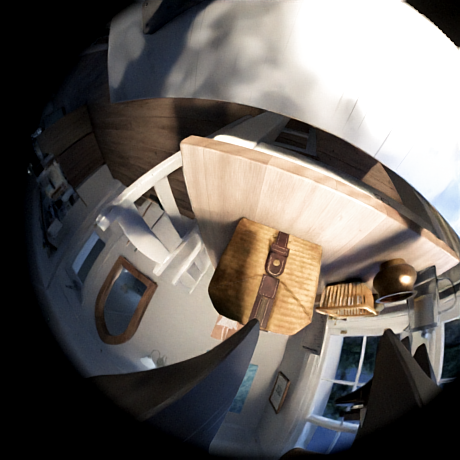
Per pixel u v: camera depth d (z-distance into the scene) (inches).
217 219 10.71
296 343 39.52
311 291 7.15
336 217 7.32
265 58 3.11
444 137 2.41
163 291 48.50
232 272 6.94
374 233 7.25
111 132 41.58
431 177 3.79
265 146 9.60
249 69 3.51
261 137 10.02
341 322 31.11
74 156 34.26
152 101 29.35
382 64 2.04
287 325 5.60
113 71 2.71
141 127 37.66
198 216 11.30
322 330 13.88
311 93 3.74
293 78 3.50
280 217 8.56
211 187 8.35
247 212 9.08
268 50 2.86
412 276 6.37
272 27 2.13
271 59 3.11
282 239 8.75
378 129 3.76
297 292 6.96
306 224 8.37
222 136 8.99
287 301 6.42
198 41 2.58
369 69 2.39
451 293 10.84
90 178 53.73
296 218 8.25
